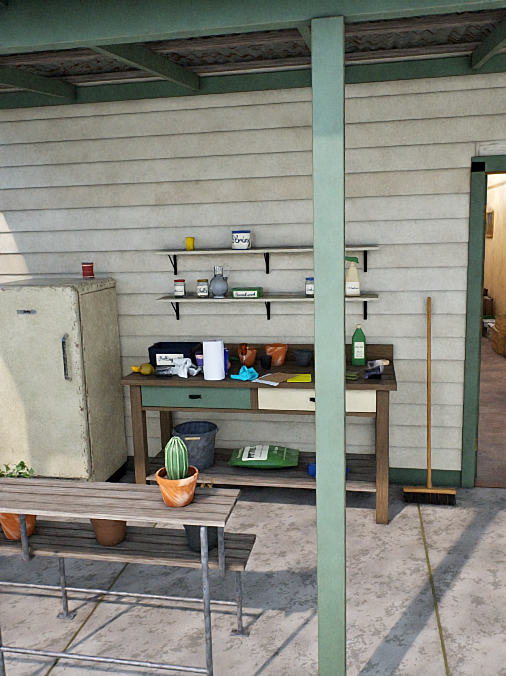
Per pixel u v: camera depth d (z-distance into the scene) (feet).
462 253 12.556
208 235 13.493
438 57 11.998
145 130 13.335
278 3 5.610
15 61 10.558
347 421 13.611
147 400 12.314
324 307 5.966
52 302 12.060
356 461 13.127
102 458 13.237
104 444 13.333
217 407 12.057
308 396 11.668
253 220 13.229
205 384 11.863
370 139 12.498
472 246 12.448
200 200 13.369
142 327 14.155
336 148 5.687
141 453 12.524
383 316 13.095
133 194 13.648
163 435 14.168
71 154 13.753
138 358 14.334
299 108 12.672
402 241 12.718
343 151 5.687
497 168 12.108
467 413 13.052
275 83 12.556
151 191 13.564
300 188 12.937
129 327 14.216
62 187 13.956
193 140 13.197
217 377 11.900
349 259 12.570
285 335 13.533
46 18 6.037
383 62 12.199
